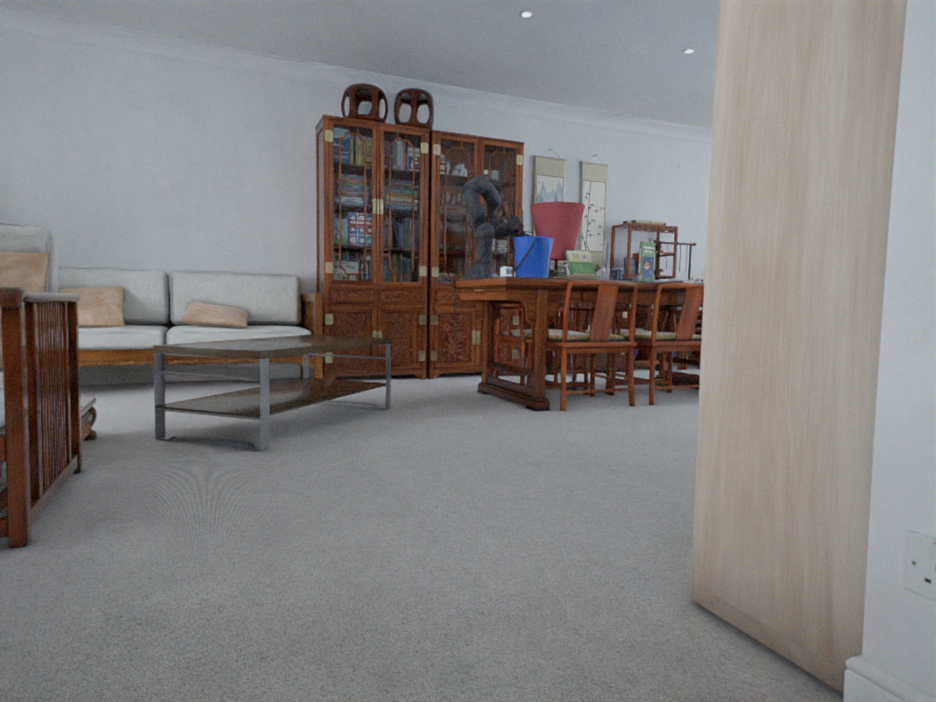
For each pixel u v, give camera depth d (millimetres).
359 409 3719
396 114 5097
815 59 1074
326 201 4805
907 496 891
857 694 951
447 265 5638
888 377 912
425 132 5082
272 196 5023
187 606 1309
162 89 4661
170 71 4673
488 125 5731
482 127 5708
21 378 1582
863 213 998
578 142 6128
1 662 1110
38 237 2097
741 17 1218
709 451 1304
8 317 1560
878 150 976
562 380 3791
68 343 2236
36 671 1084
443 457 2593
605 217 6295
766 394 1171
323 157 4781
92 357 3919
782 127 1134
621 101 5767
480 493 2110
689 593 1406
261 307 4811
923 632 877
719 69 1269
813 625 1091
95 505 1937
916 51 876
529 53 4704
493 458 2591
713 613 1317
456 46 4599
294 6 4036
